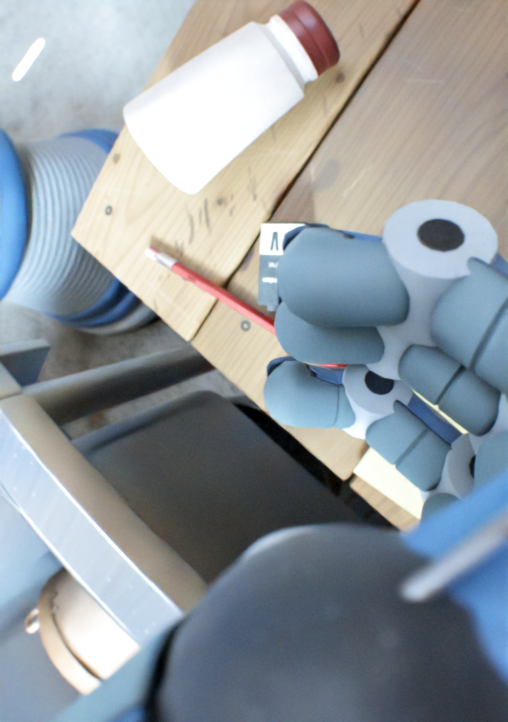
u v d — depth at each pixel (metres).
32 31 1.331
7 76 1.411
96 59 1.235
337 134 0.222
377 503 0.247
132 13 1.156
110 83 1.226
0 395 0.263
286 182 0.239
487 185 0.197
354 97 0.215
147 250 0.275
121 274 0.295
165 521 0.328
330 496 0.490
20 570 0.485
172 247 0.275
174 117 0.198
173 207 0.270
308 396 0.142
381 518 0.899
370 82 0.210
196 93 0.193
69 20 1.256
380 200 0.220
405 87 0.204
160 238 0.278
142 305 1.149
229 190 0.253
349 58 0.212
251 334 0.262
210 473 0.405
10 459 0.256
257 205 0.247
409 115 0.206
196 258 0.269
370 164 0.218
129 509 0.255
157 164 0.208
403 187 0.214
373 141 0.215
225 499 0.388
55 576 0.525
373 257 0.090
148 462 0.370
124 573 0.230
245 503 0.399
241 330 0.265
